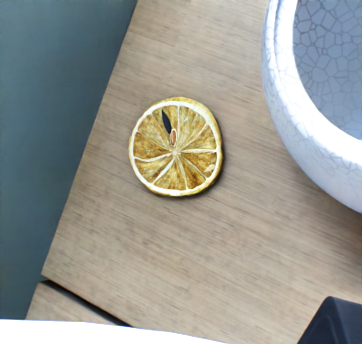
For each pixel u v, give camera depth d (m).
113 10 0.463
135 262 0.363
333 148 0.242
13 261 0.473
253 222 0.339
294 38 0.313
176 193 0.350
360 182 0.247
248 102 0.341
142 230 0.362
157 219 0.359
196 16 0.354
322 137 0.247
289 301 0.331
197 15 0.353
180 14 0.357
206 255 0.348
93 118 0.491
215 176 0.343
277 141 0.335
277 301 0.333
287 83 0.253
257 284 0.337
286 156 0.333
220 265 0.345
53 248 0.383
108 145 0.372
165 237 0.357
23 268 0.486
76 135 0.481
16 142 0.428
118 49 0.486
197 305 0.349
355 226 0.319
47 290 0.384
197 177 0.348
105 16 0.458
